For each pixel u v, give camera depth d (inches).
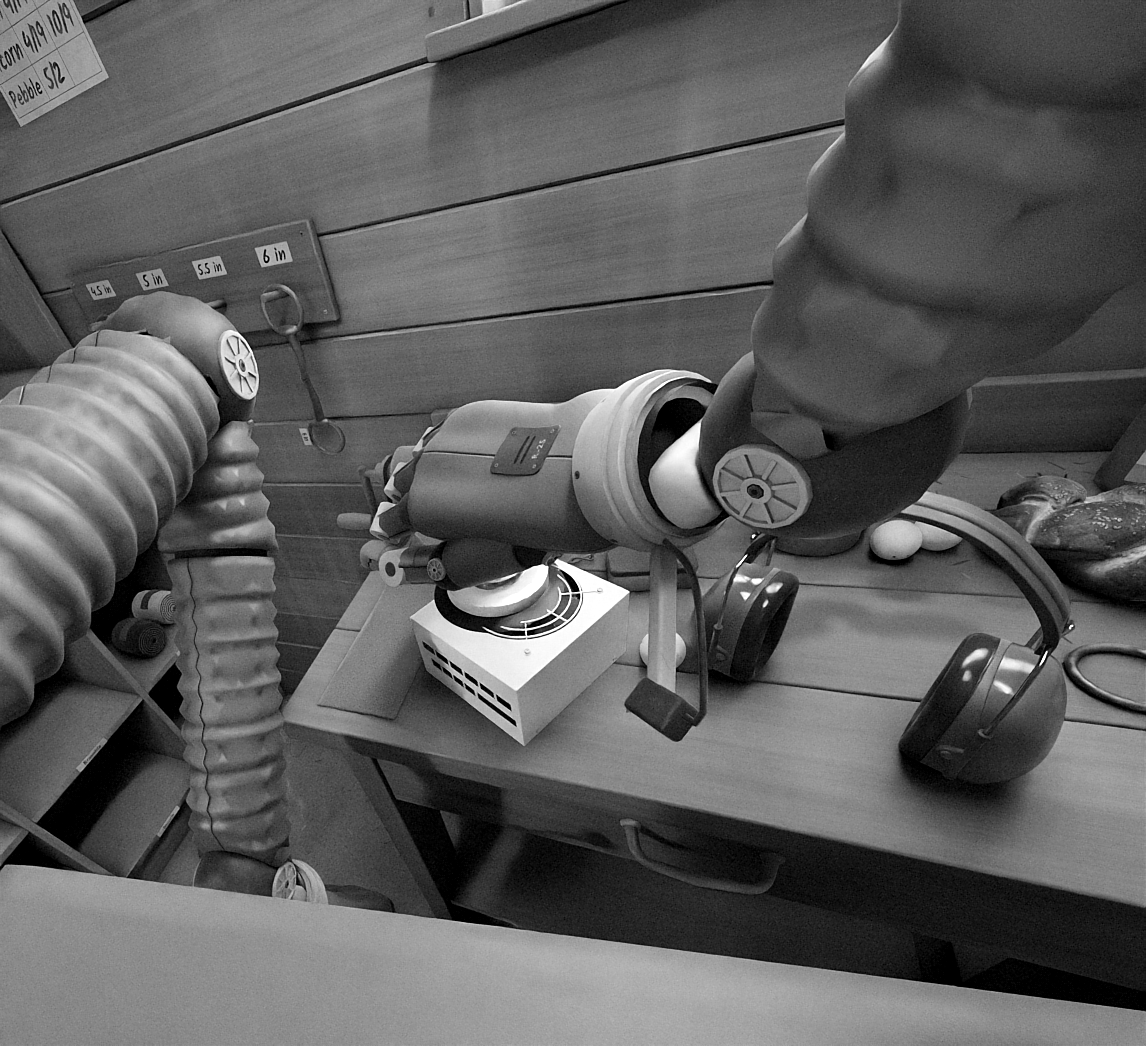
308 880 20.32
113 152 32.29
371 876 53.86
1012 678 14.01
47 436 10.62
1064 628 13.01
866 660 20.05
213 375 14.50
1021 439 26.00
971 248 4.69
